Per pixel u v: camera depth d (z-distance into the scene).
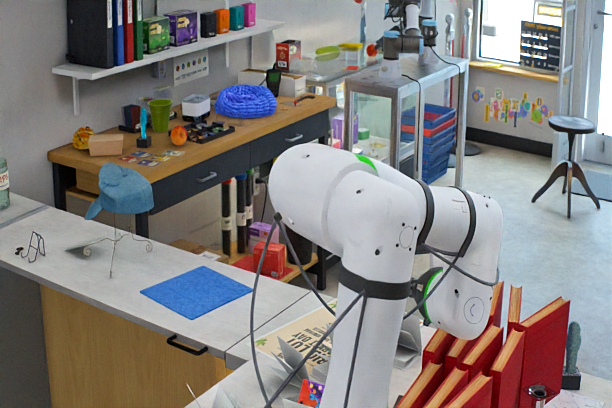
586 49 6.992
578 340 2.136
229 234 4.908
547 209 6.225
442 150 6.698
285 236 1.442
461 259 1.690
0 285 3.140
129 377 3.126
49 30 3.759
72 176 3.969
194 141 3.988
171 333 2.418
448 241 1.632
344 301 1.308
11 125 3.661
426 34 5.273
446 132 6.712
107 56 3.704
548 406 2.085
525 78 7.302
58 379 3.374
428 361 1.856
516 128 7.446
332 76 4.991
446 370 1.845
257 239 4.969
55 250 2.881
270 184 1.438
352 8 5.940
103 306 2.555
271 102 4.395
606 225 5.965
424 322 1.862
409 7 4.951
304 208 1.367
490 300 1.712
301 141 4.553
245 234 5.065
